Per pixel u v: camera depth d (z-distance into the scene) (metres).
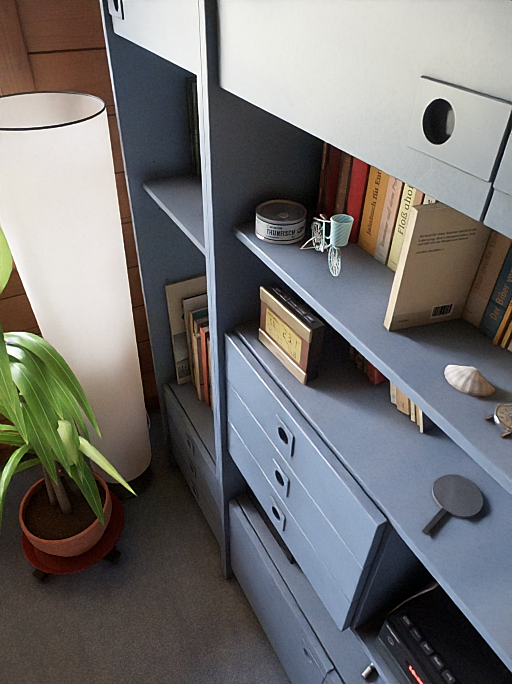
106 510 1.629
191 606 1.612
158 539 1.787
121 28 0.995
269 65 0.577
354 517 0.730
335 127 0.507
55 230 1.134
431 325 0.651
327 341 0.967
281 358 0.910
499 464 0.482
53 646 1.511
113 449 1.683
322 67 0.496
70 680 1.444
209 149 0.758
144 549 1.757
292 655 1.273
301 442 0.819
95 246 1.207
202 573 1.696
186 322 1.562
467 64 0.357
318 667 1.098
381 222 0.741
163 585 1.662
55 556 1.674
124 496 1.900
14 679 1.441
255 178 0.826
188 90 1.178
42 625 1.556
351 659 1.081
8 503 1.882
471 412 0.534
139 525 1.827
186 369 1.695
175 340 1.604
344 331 0.646
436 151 0.399
